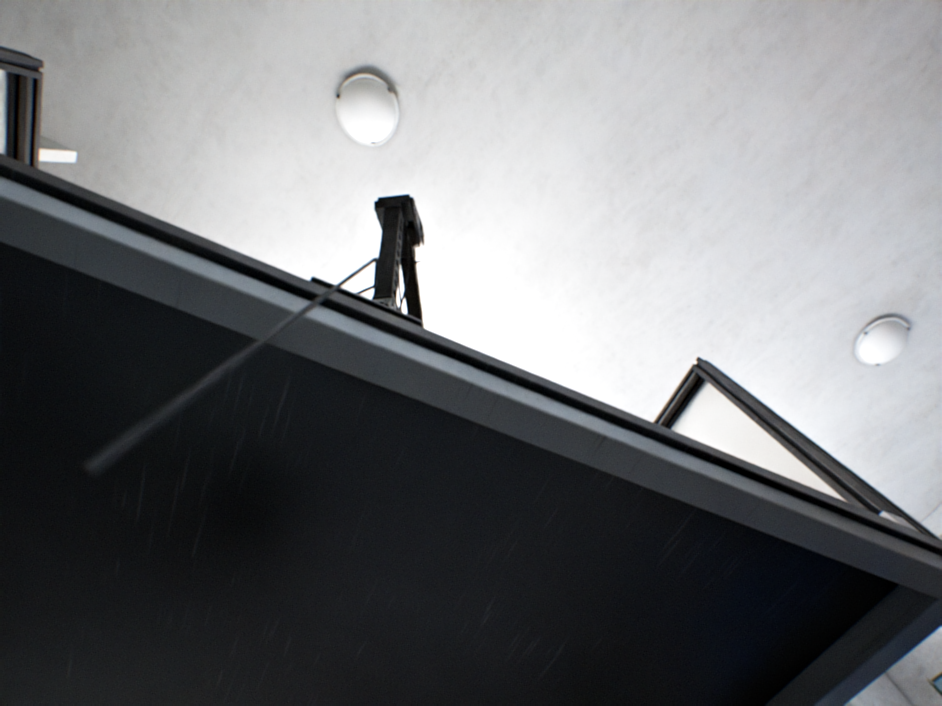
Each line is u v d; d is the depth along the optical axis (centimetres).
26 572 61.2
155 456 53.9
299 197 220.4
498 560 61.2
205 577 61.9
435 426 52.6
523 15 192.3
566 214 224.8
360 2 189.9
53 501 56.4
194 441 53.1
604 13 192.3
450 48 196.7
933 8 192.7
